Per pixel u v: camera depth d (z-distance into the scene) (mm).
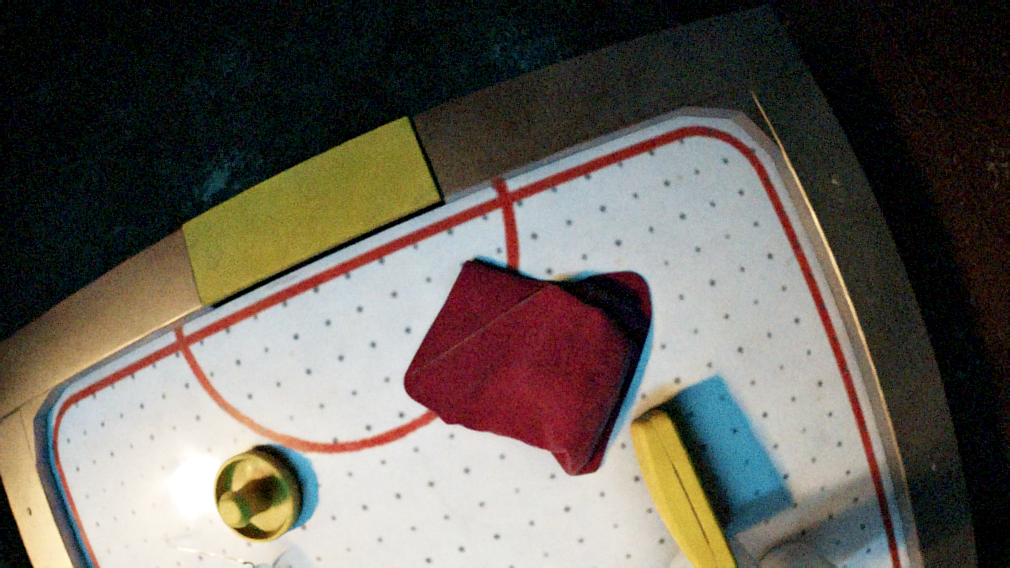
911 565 394
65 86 1300
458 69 1277
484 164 418
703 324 425
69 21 1335
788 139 421
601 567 403
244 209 412
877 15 654
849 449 411
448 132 422
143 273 410
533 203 437
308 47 1291
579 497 410
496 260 432
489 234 434
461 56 1281
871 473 408
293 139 1260
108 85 1294
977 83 525
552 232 434
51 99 1296
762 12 436
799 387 418
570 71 428
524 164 420
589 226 435
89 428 415
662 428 356
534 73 427
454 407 410
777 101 425
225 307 429
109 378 421
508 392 406
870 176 856
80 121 1282
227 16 1311
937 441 389
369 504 410
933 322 809
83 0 1344
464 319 421
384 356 424
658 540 405
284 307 428
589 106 424
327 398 420
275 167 1251
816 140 421
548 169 440
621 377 392
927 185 714
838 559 399
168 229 1236
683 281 429
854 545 400
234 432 416
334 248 535
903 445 389
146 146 1266
